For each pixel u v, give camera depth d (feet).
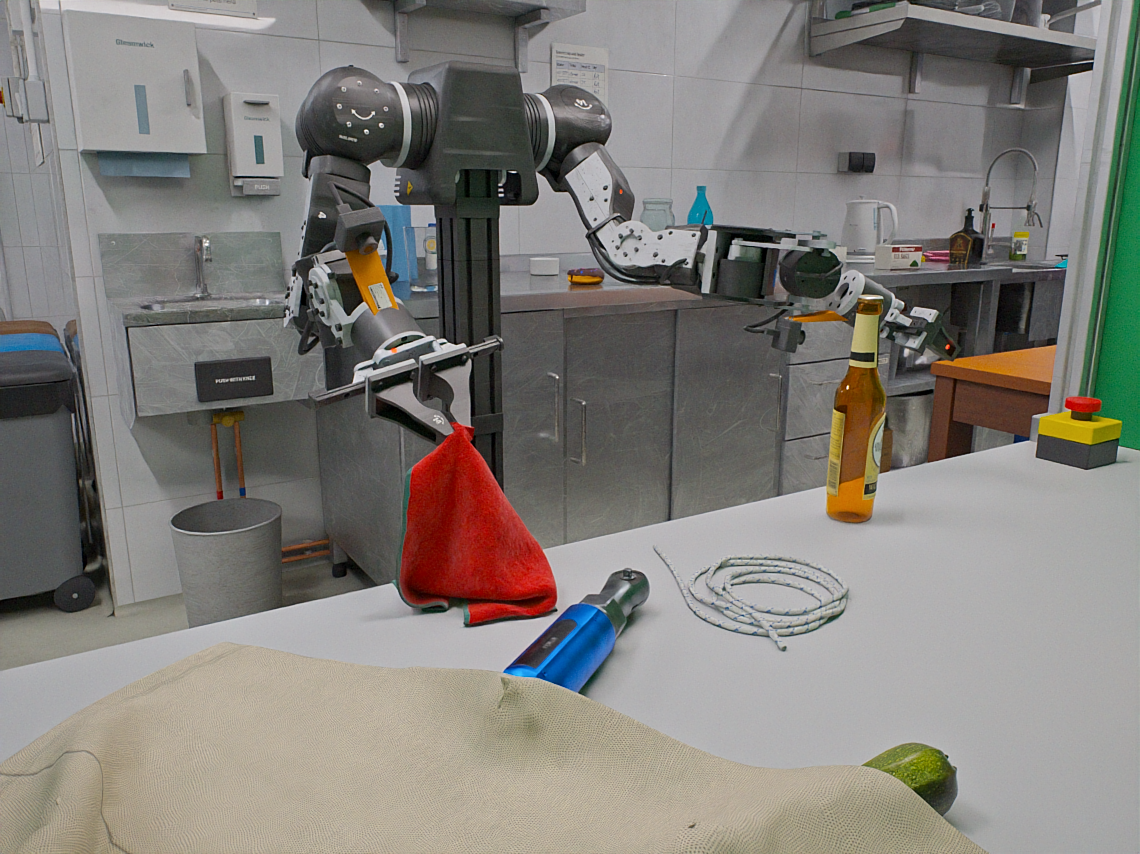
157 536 7.971
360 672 1.993
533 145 3.705
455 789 1.607
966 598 2.417
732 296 3.414
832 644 2.161
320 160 3.277
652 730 1.677
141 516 7.865
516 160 3.620
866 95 11.535
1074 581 2.530
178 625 7.732
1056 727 1.819
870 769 1.481
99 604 8.133
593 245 3.664
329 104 3.189
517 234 9.268
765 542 2.816
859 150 11.669
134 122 6.872
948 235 12.986
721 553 2.725
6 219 12.321
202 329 6.694
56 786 1.467
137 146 6.915
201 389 6.733
